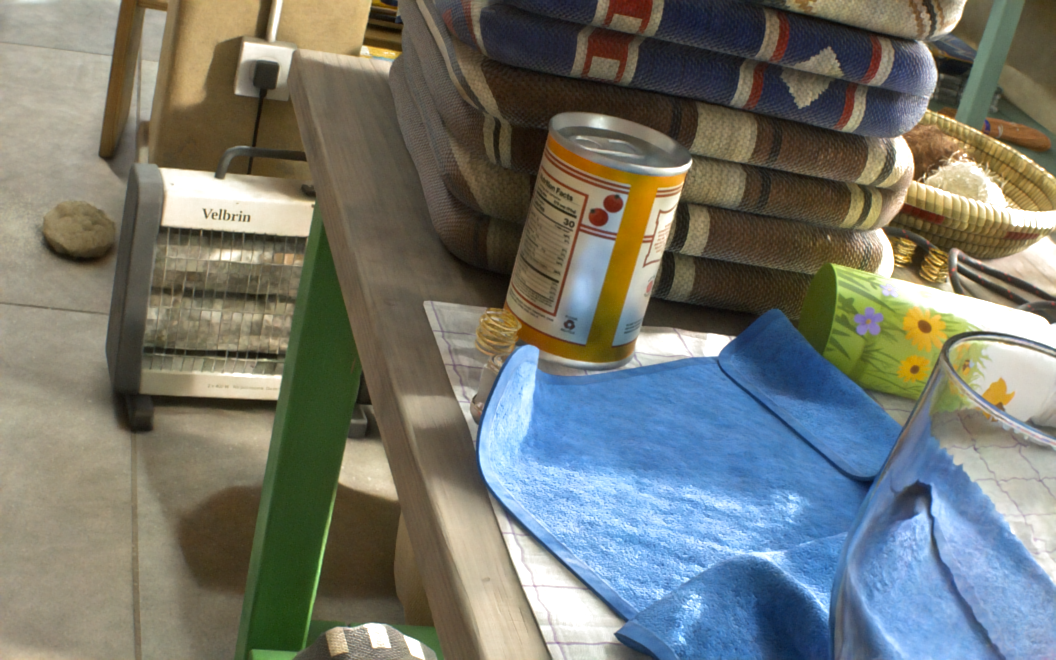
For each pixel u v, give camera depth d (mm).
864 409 750
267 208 1875
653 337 794
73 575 1612
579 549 588
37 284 2204
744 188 820
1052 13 4203
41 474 1768
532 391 663
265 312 1932
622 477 648
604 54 763
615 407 705
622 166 689
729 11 771
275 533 1226
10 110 2820
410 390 677
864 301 764
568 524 602
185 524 1760
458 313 761
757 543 625
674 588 579
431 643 1354
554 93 768
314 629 1328
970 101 3496
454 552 570
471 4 766
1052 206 1112
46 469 1781
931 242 1047
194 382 1948
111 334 1953
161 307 1873
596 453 661
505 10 761
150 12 3643
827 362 761
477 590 551
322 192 914
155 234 1833
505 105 768
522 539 588
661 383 741
